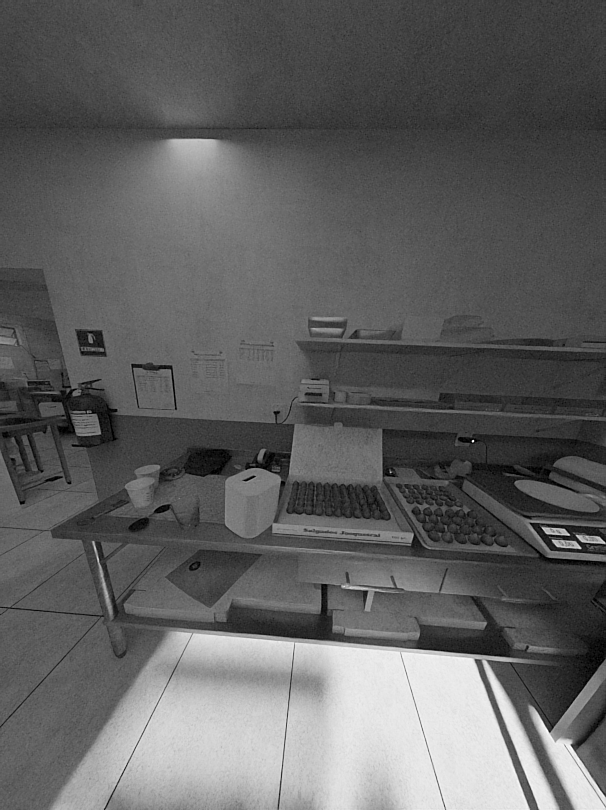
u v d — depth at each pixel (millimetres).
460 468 1042
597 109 717
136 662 797
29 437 2040
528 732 677
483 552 551
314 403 868
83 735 635
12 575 1102
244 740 639
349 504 730
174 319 1029
